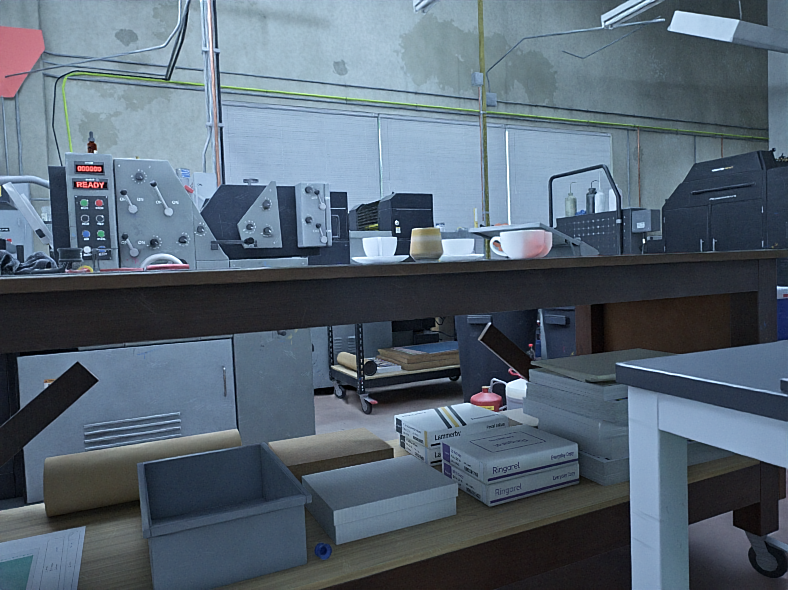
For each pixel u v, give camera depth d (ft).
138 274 2.823
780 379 1.770
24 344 2.821
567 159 26.329
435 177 23.403
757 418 1.843
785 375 1.989
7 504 7.135
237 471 4.721
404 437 5.930
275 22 20.380
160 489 4.471
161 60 18.824
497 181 24.734
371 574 3.662
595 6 26.684
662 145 28.794
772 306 5.338
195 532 3.416
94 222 7.163
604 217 16.681
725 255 4.688
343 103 21.476
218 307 3.210
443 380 15.392
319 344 14.023
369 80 21.967
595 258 4.089
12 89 16.638
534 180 25.553
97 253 3.203
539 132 25.599
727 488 5.130
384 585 3.697
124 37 18.342
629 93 27.743
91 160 7.143
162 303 3.086
